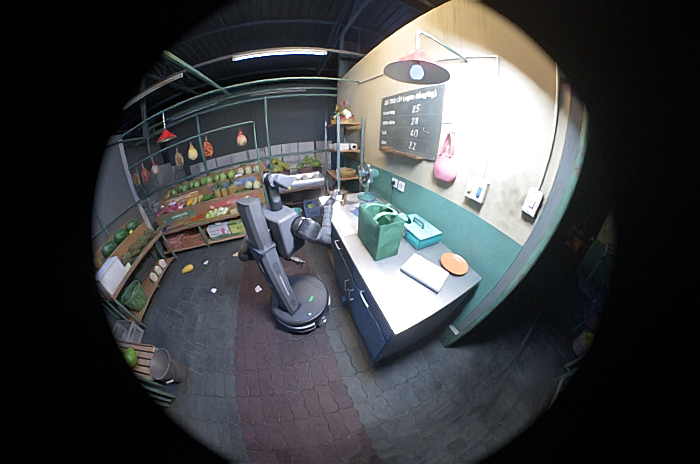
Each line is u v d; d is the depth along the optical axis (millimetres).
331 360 1000
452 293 673
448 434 407
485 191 643
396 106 1103
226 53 1589
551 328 791
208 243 1971
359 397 754
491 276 699
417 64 408
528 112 312
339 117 1539
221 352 859
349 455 367
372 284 741
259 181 2387
